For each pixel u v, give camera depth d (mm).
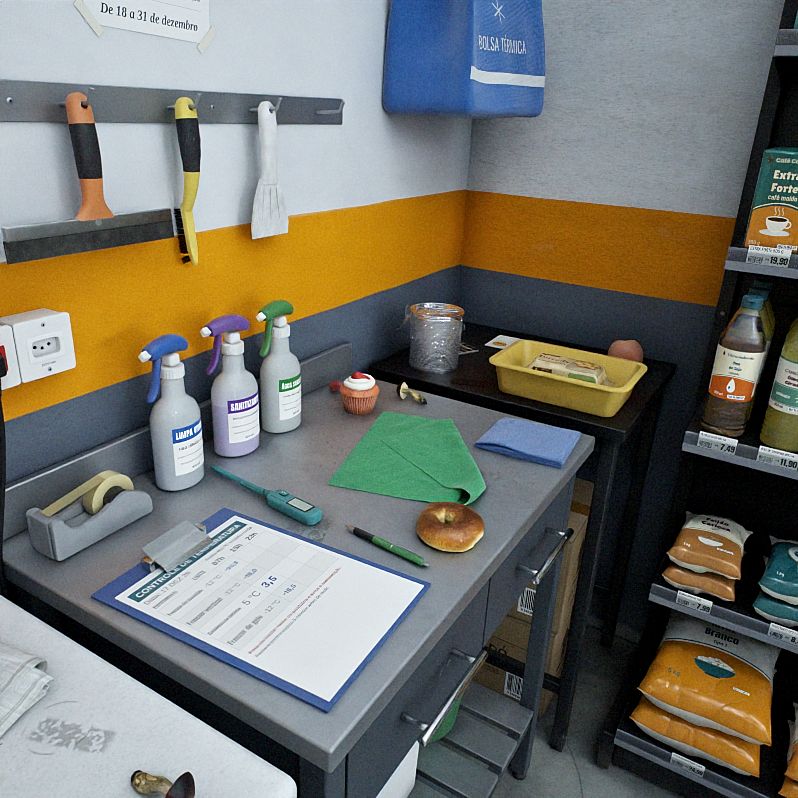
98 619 790
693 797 1532
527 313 1875
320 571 874
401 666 738
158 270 1050
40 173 861
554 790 1563
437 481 1102
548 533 1232
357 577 866
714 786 1446
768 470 1258
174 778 594
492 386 1501
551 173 1729
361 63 1351
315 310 1410
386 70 1407
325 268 1406
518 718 1475
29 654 700
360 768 754
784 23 1346
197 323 1143
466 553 930
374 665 737
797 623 1331
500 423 1305
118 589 829
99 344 991
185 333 1125
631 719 1567
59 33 841
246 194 1170
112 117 922
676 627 1609
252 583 847
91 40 877
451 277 1904
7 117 808
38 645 730
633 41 1548
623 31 1552
